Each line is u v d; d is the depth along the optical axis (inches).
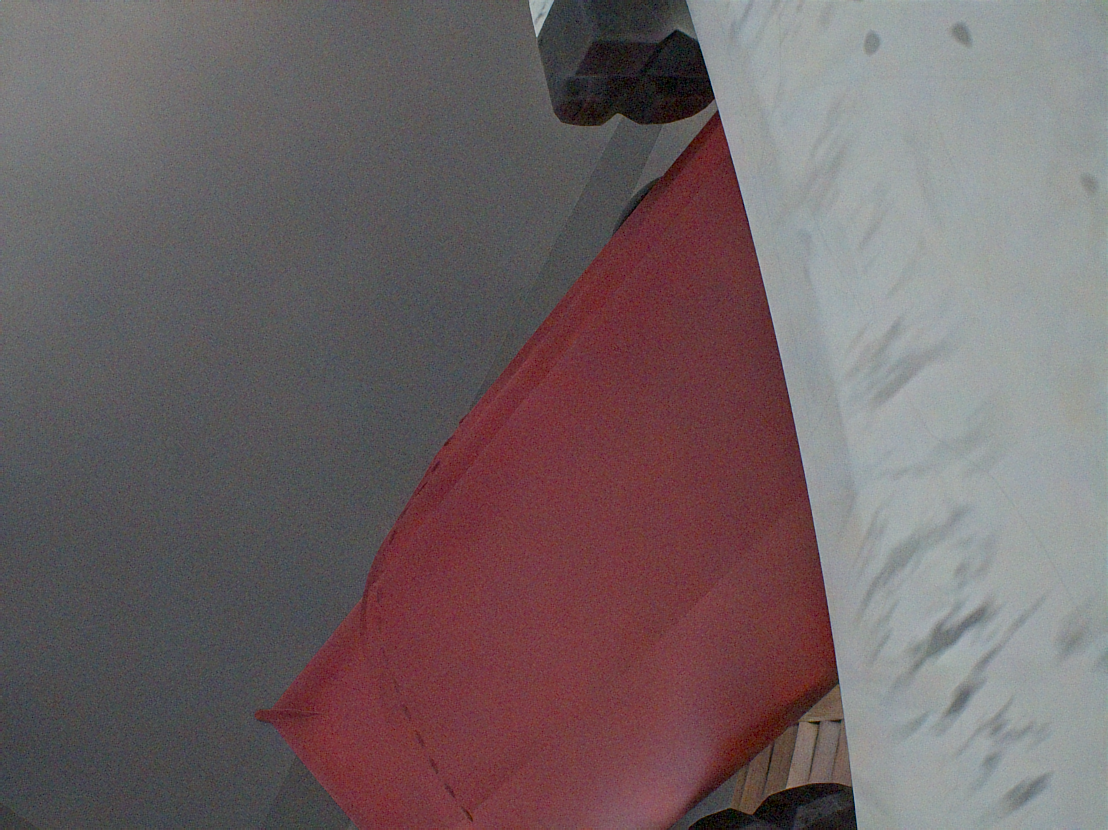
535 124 20.13
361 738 3.62
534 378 3.29
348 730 3.65
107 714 9.95
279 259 13.72
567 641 3.11
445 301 16.52
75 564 10.13
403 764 3.53
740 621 2.86
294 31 14.86
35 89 10.71
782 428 2.79
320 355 14.00
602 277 3.25
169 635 10.94
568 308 3.50
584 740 3.10
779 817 3.21
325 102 15.14
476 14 19.33
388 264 15.58
